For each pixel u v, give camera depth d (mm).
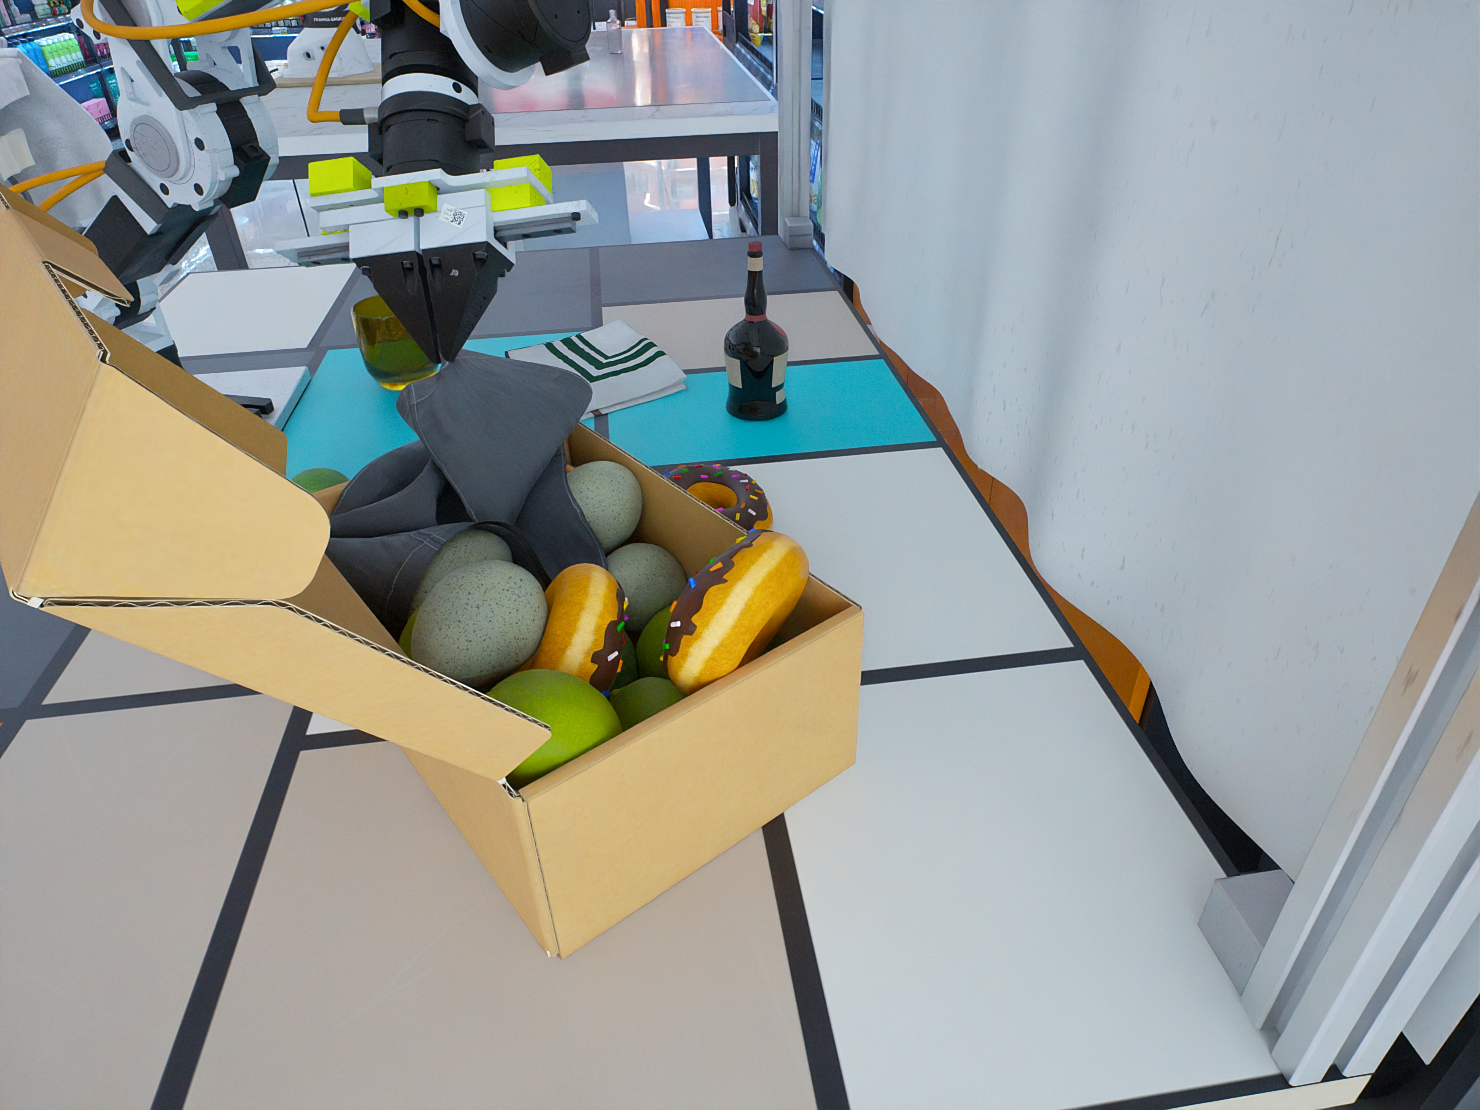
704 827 493
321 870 512
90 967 467
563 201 3083
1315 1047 391
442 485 609
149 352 530
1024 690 615
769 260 1356
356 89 2299
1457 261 352
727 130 1938
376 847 523
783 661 474
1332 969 374
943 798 543
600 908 465
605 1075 419
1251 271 481
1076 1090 410
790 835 524
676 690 536
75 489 253
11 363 312
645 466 642
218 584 273
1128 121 545
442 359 584
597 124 1899
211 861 518
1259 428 474
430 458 610
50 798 558
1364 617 421
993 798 543
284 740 592
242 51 689
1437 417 371
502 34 545
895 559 740
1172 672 583
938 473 848
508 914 487
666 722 438
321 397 1008
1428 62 352
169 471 260
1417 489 385
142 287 839
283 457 595
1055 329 705
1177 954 461
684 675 464
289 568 279
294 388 993
